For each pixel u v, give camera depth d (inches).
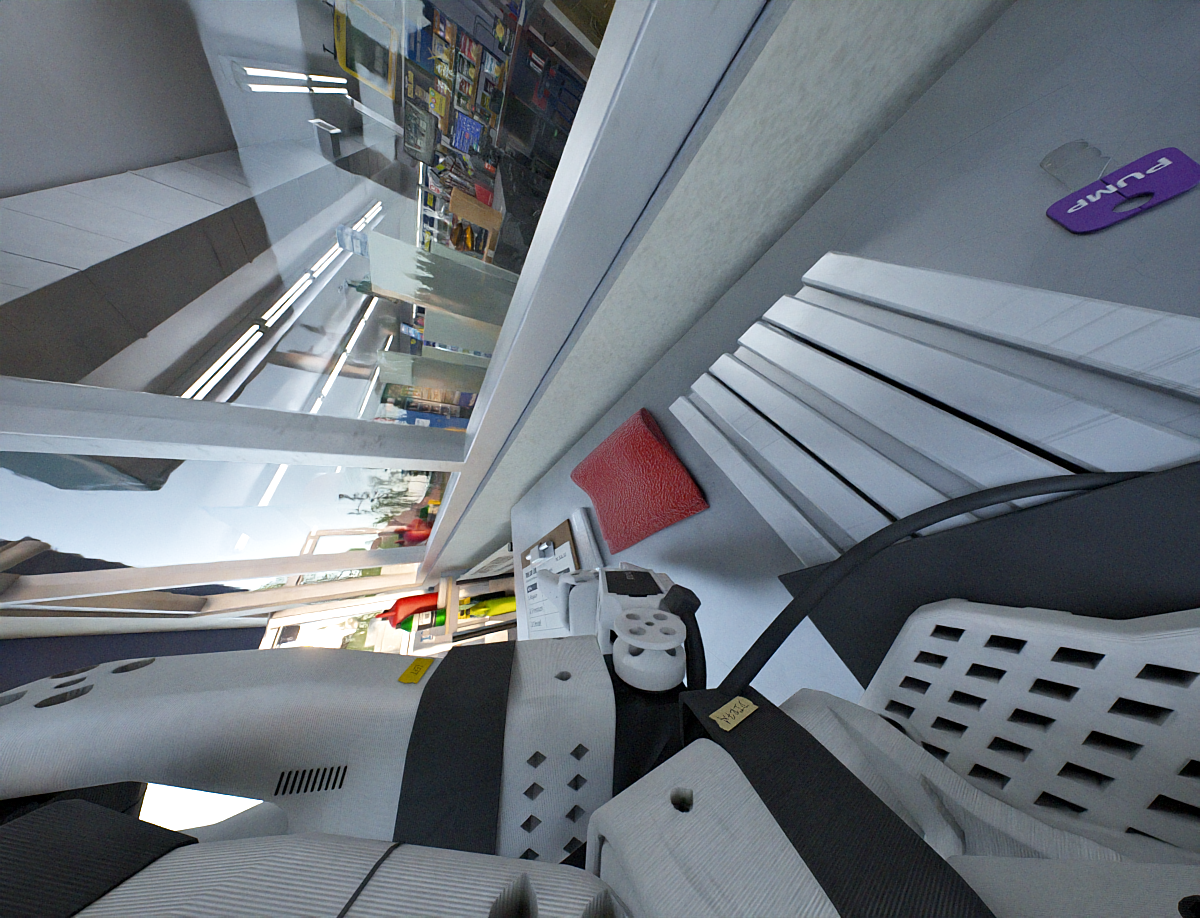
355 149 113.39
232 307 80.62
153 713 2.17
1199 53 3.43
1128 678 2.12
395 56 108.75
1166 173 3.45
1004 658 2.56
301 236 108.95
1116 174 3.72
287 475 129.66
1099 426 2.78
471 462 20.22
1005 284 3.39
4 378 12.11
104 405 13.06
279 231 73.61
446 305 18.86
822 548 4.52
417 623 51.99
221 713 2.23
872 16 5.20
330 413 170.35
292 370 108.12
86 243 38.67
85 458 51.87
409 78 130.04
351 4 99.52
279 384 100.91
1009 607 2.85
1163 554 2.36
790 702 3.05
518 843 2.43
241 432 14.91
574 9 74.10
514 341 11.37
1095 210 3.81
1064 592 2.69
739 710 2.69
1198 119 3.38
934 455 3.66
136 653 72.28
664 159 7.11
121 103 48.55
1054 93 4.26
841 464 4.46
